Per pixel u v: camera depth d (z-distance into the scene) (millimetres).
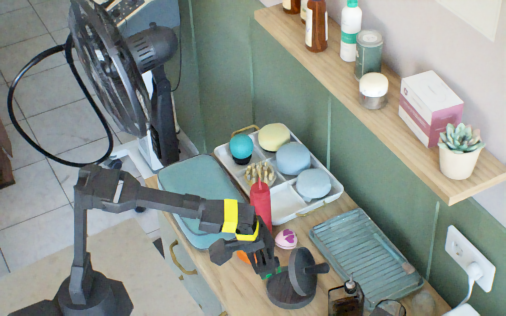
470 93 1684
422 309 1983
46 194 3516
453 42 1677
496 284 1841
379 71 1872
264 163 2326
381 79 1786
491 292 1871
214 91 3132
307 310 1996
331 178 2304
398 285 2037
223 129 3192
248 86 2768
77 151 3719
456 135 1606
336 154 2356
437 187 1622
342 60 1953
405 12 1795
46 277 2111
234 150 2346
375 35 1844
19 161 3685
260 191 2065
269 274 1920
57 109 3957
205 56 3086
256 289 2051
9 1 4739
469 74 1665
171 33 2466
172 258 2304
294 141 2439
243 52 2703
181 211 1738
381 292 1979
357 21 1877
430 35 1740
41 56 3136
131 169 3612
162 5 2894
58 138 3794
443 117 1664
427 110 1660
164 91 2578
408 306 1991
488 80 1617
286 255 2131
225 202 1756
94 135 3798
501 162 1670
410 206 2072
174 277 2092
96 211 3426
